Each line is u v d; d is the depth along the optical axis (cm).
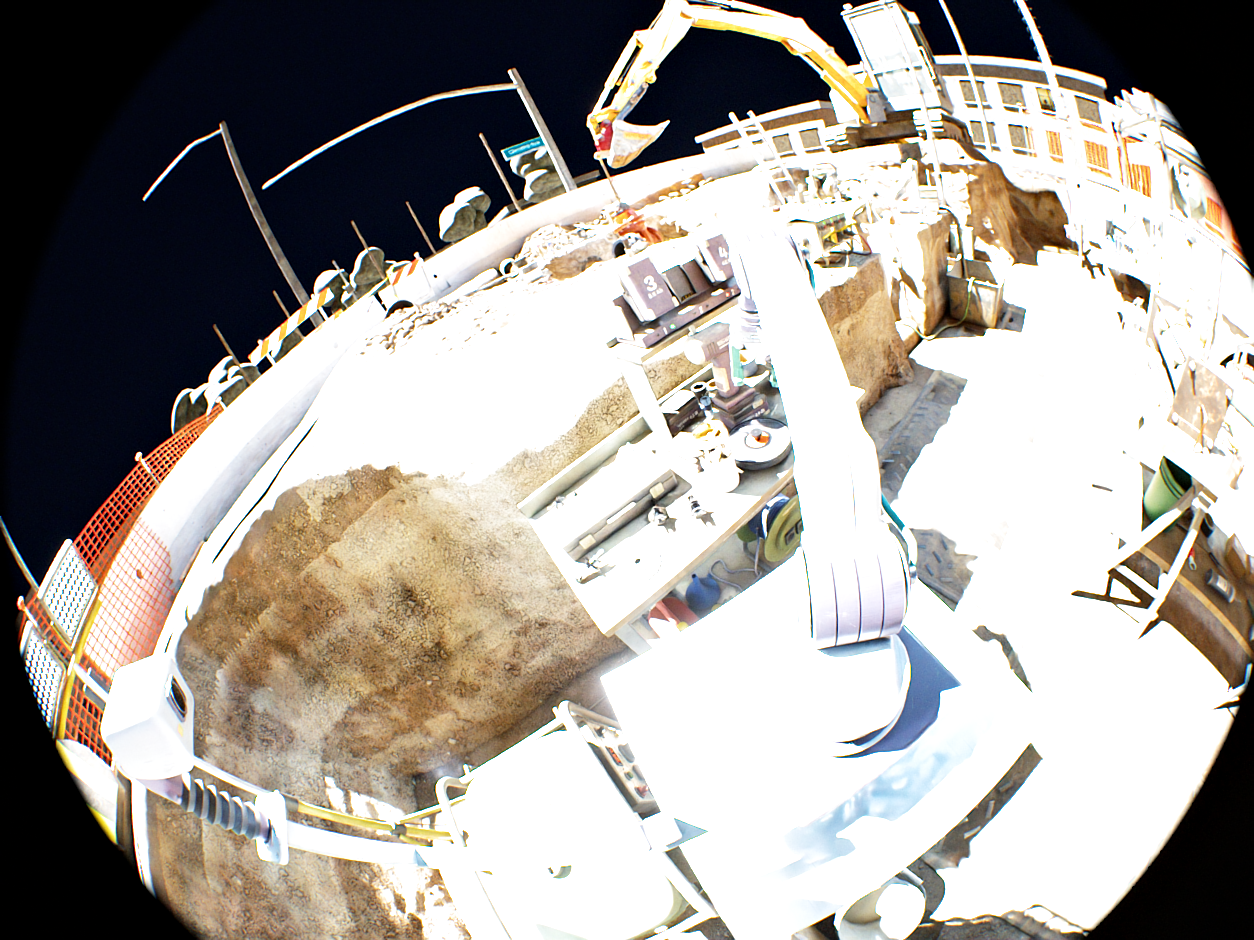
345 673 115.2
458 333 264.3
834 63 236.3
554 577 135.6
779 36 219.4
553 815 60.7
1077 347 140.4
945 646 39.9
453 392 171.6
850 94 274.9
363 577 116.6
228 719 69.4
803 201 291.7
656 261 222.6
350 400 180.1
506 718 138.4
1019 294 212.7
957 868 36.1
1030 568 93.1
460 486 104.6
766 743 27.3
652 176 669.0
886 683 19.3
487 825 60.6
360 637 117.2
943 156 233.5
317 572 106.3
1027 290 210.9
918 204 186.2
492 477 99.1
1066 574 80.2
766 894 24.8
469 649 135.0
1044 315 178.7
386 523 117.3
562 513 84.7
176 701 6.5
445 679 132.4
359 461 108.8
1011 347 175.4
